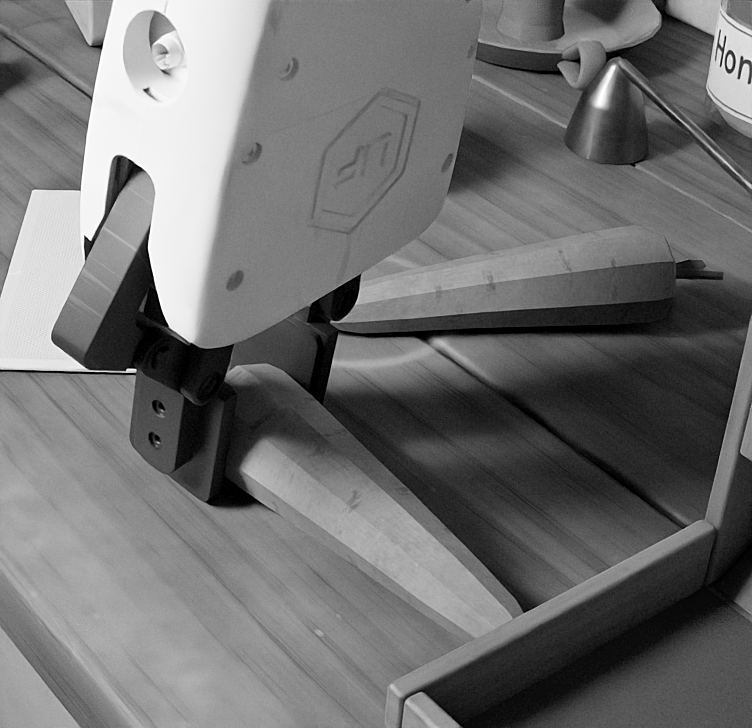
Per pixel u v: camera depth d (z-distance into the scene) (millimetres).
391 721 355
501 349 520
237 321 373
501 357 516
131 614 405
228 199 345
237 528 436
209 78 331
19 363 492
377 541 408
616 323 530
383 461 466
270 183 352
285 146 348
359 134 371
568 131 649
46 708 492
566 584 425
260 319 381
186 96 335
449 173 422
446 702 361
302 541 433
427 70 379
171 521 437
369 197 391
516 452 474
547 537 441
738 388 384
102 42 707
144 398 425
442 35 376
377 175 389
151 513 439
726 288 563
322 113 351
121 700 380
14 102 658
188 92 335
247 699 382
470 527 443
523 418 488
